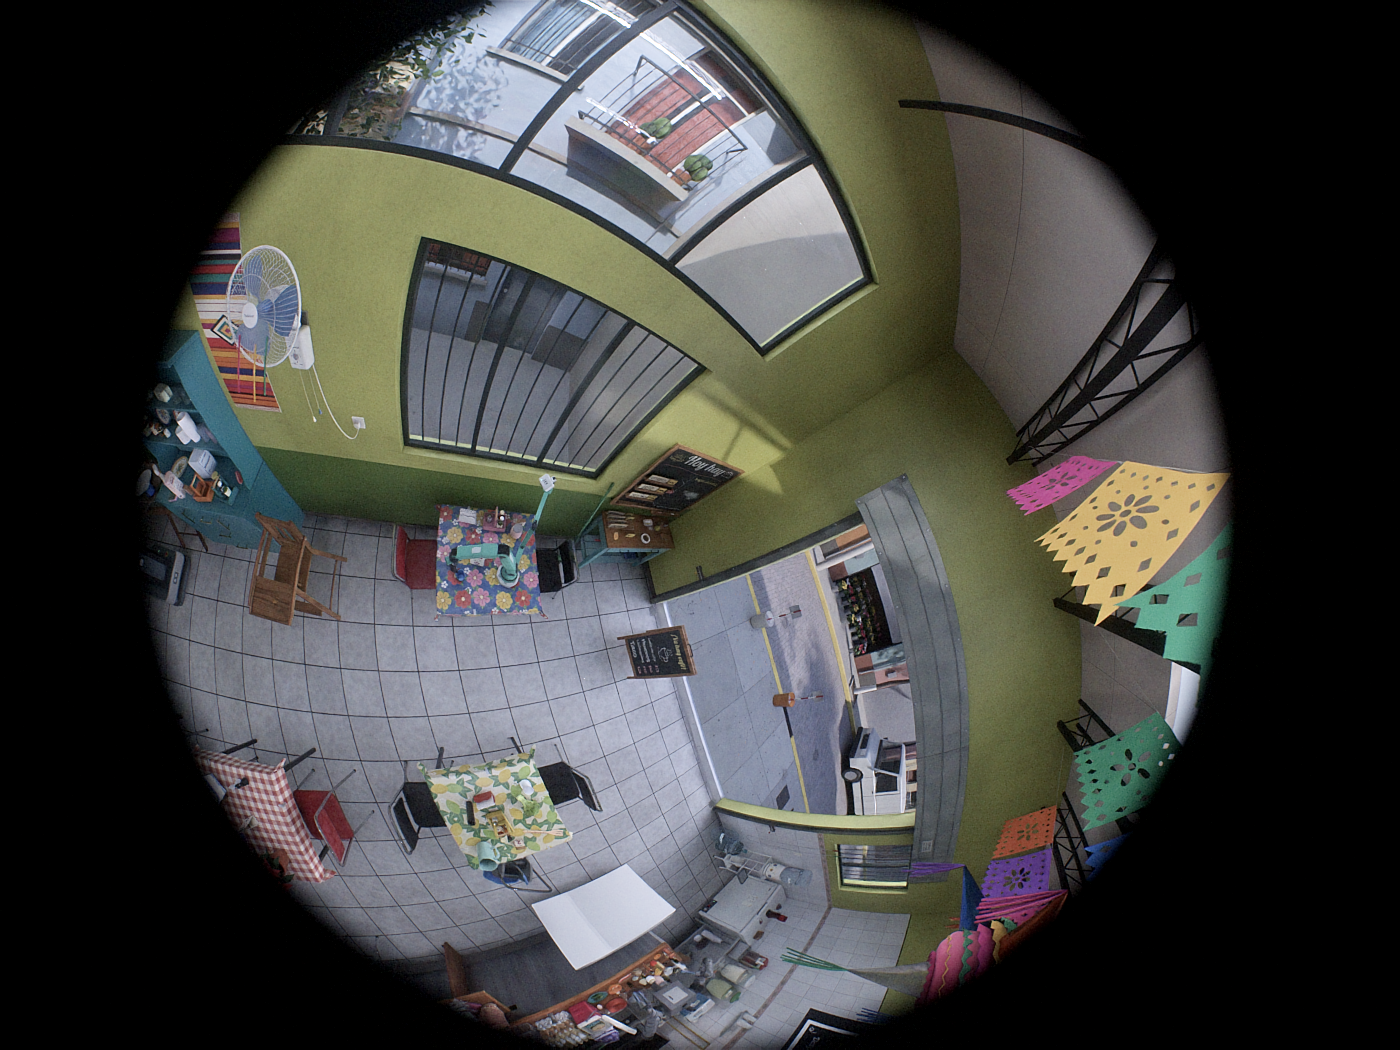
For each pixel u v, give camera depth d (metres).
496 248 0.408
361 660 0.755
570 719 1.892
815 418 1.886
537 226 0.404
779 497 2.307
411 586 1.173
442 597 1.168
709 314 0.938
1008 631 0.751
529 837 0.597
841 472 1.917
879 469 1.688
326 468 0.590
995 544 0.958
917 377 1.410
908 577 1.192
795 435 2.071
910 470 1.504
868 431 1.755
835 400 1.699
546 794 0.910
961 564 1.154
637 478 2.058
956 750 0.586
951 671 0.843
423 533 1.656
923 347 1.168
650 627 3.125
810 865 0.943
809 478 2.117
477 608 1.326
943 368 1.225
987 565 0.991
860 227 0.495
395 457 0.927
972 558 1.092
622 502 2.314
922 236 0.417
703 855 1.481
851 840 0.880
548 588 2.046
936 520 1.336
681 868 1.221
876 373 1.442
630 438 1.705
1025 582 0.718
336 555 0.792
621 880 0.748
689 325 0.976
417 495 1.293
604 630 2.678
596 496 2.180
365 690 0.662
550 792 1.073
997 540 0.948
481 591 1.397
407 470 1.060
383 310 0.323
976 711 0.740
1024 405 0.617
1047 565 0.580
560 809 1.211
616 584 3.080
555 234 0.456
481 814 0.532
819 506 2.036
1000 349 0.605
